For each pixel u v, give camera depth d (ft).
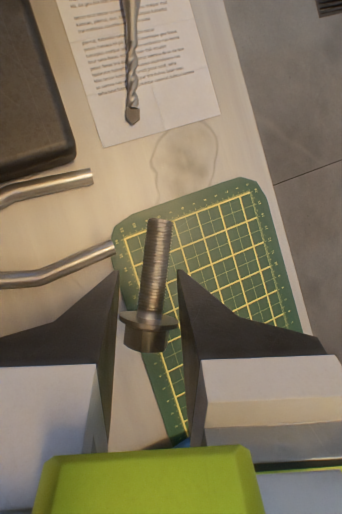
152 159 0.938
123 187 0.916
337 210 4.512
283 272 1.055
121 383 0.922
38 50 0.747
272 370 0.247
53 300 0.868
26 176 0.845
